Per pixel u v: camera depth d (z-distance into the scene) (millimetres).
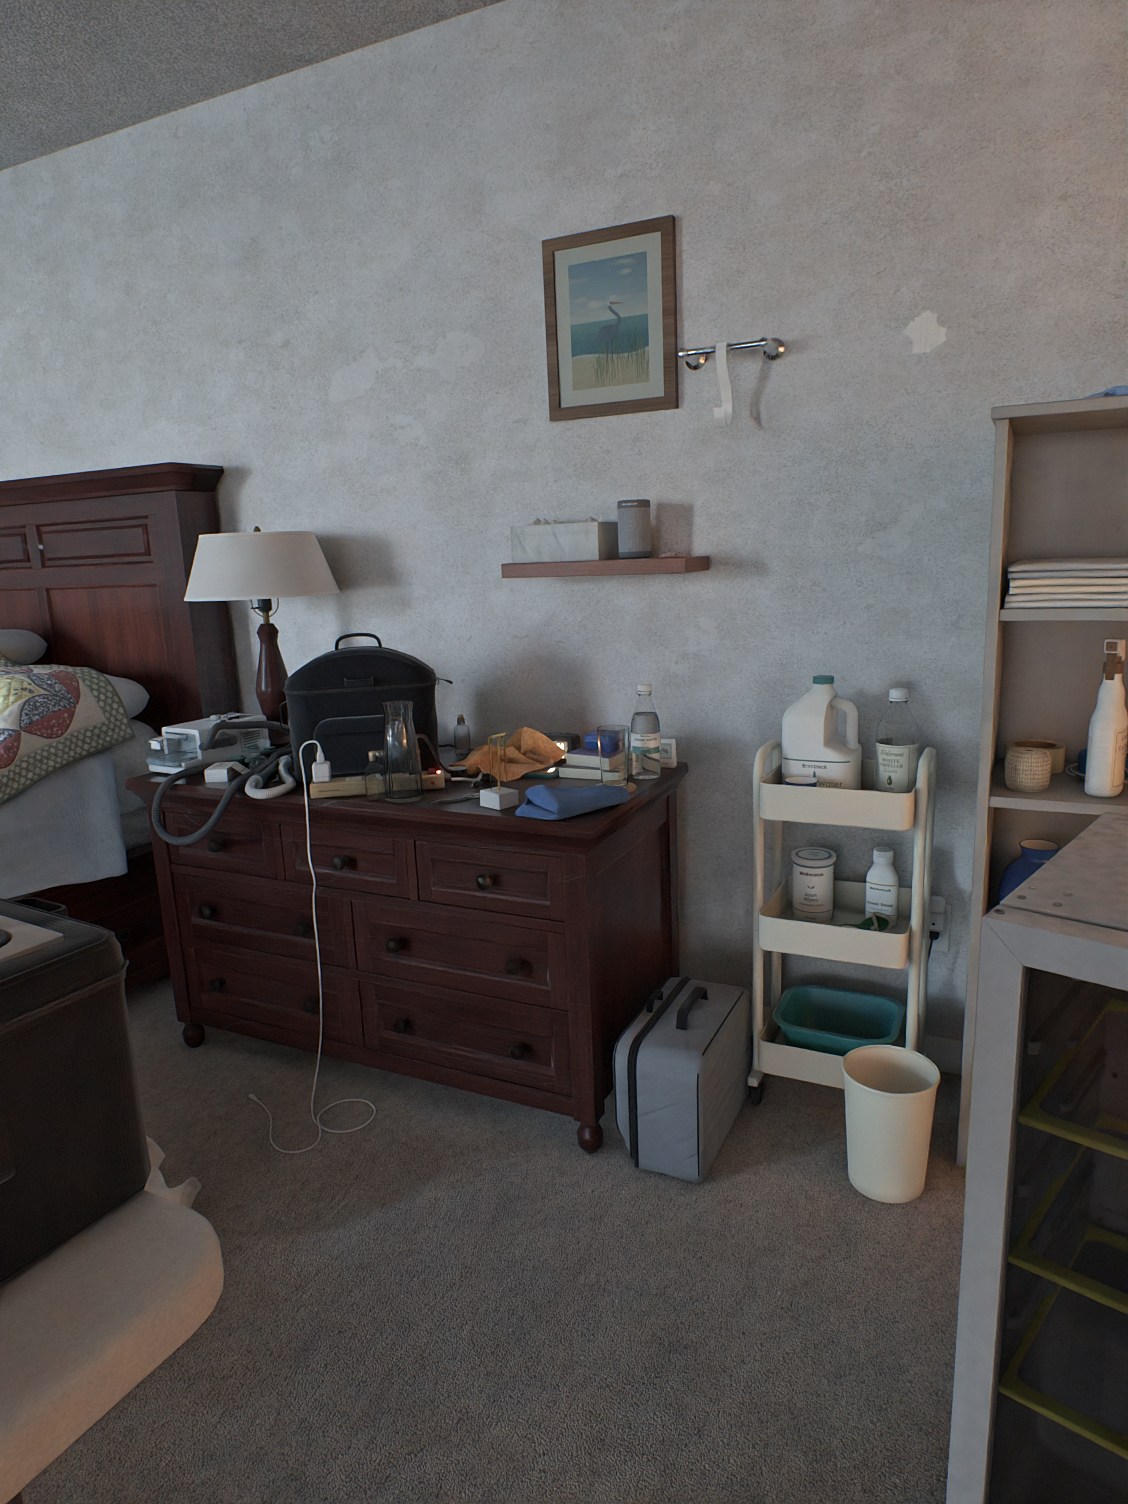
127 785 2288
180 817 2282
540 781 2099
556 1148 1980
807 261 1978
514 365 2313
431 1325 1536
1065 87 1725
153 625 2834
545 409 2302
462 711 2591
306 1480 1282
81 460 3030
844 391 2000
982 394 1889
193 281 2686
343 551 2653
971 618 1984
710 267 2065
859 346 1969
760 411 2083
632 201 2108
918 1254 1643
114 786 2596
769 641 2181
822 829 2219
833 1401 1369
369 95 2331
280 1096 2214
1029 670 1928
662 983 2284
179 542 2687
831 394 2012
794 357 2029
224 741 2330
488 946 1965
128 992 2626
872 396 1978
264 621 2556
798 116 1928
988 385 1881
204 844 2276
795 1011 2175
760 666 2203
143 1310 625
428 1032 2088
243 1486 1277
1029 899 958
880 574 2045
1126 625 1837
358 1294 1607
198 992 2388
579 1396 1395
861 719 2127
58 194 2840
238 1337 1527
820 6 1869
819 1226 1722
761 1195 1811
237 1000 2332
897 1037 2149
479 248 2290
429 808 1915
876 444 1994
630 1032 1901
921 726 2073
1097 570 1574
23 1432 545
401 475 2519
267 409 2666
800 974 2319
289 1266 1678
